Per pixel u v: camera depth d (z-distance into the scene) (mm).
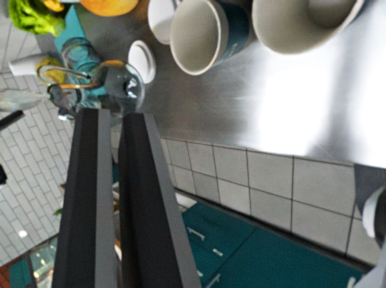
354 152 262
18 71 957
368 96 231
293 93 286
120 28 508
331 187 1148
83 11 602
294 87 282
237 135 384
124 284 50
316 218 1289
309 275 1155
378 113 231
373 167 836
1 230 2776
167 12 364
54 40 864
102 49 612
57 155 3019
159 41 430
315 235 1342
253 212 1663
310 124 286
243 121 362
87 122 54
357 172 884
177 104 470
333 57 239
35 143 2820
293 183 1305
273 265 1253
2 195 2707
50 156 2965
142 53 460
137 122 59
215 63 265
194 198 2152
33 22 712
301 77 271
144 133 56
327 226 1258
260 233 1488
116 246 1702
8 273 2927
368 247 1136
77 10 625
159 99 510
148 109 564
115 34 533
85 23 622
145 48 458
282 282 1154
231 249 1422
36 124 2787
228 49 258
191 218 1796
